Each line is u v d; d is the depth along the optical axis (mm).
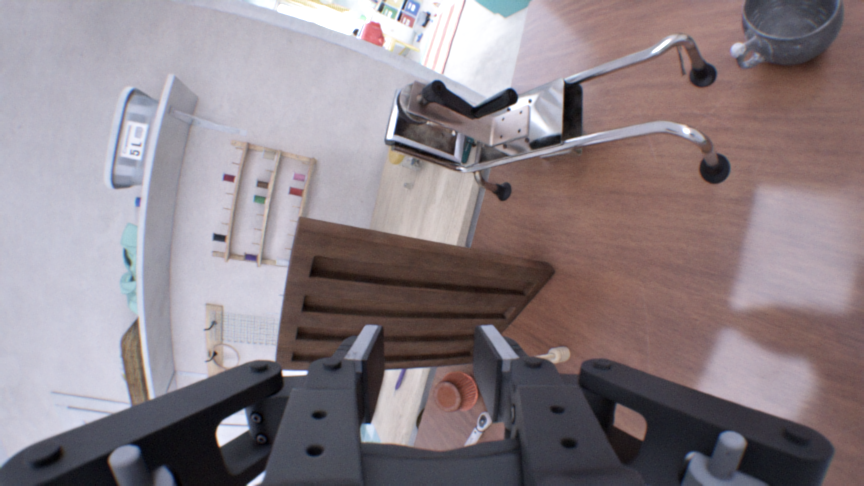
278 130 897
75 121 498
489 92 1850
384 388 793
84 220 580
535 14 500
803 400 124
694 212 249
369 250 262
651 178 297
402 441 669
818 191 138
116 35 500
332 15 3217
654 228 289
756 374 166
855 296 106
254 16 726
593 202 365
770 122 175
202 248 843
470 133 399
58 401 542
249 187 891
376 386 91
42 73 390
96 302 638
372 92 1029
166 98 510
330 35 880
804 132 147
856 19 90
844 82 110
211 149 792
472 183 596
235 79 773
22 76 353
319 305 299
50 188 488
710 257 229
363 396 76
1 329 413
